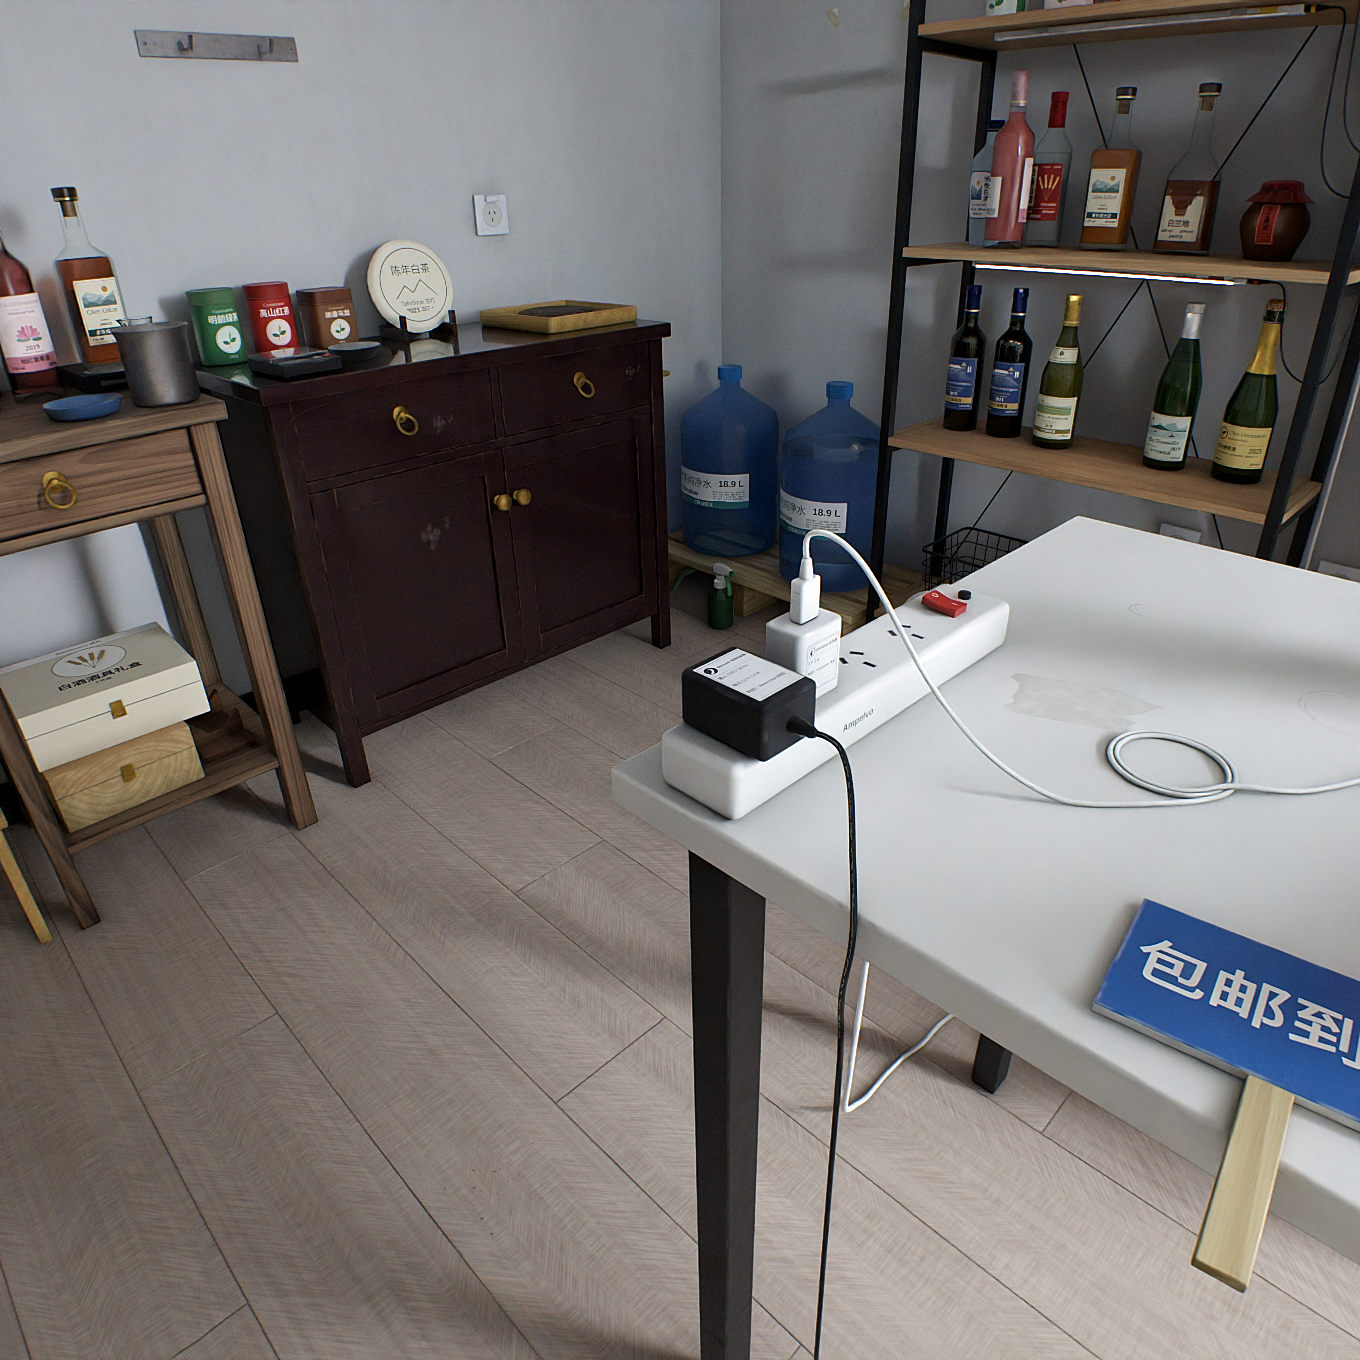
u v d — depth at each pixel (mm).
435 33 1777
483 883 1539
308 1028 1271
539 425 1823
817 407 2466
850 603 2235
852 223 2194
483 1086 1186
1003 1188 1045
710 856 471
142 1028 1271
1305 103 1489
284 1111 1153
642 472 2063
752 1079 629
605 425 1943
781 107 2216
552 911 1477
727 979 559
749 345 2558
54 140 1410
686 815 474
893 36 1955
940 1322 918
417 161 1842
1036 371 2002
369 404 1558
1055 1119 1123
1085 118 1746
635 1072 1202
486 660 1924
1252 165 1578
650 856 1594
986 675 598
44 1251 986
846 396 2155
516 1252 992
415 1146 1109
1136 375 1853
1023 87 1595
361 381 1514
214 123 1563
